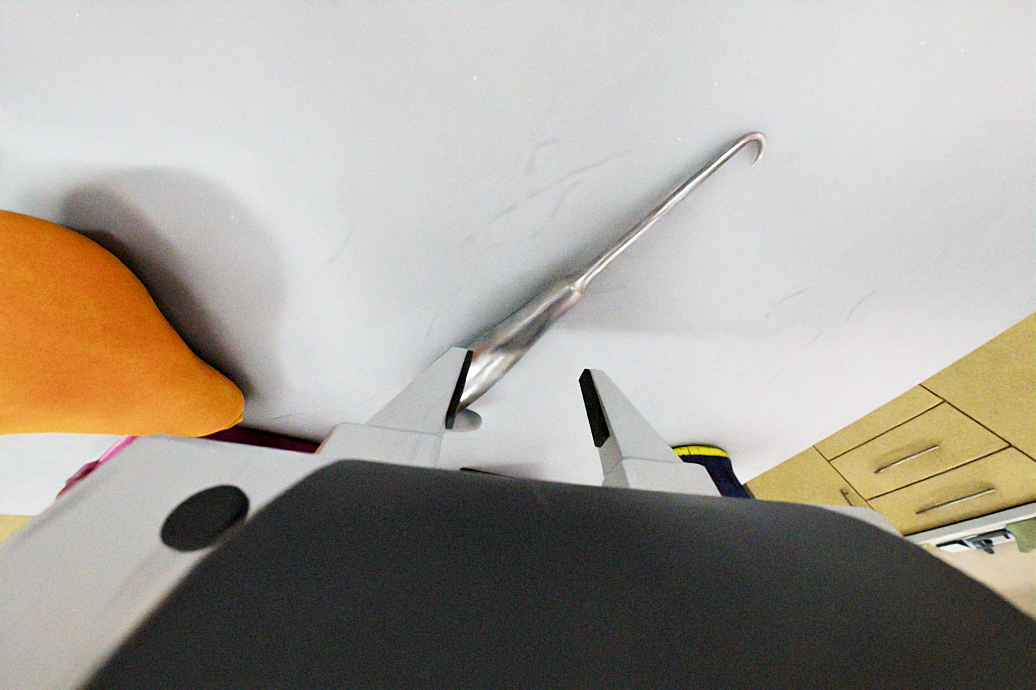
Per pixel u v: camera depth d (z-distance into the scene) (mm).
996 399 798
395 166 74
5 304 52
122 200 74
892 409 1044
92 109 59
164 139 65
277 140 68
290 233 85
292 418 156
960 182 83
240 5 51
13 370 55
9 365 54
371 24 55
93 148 65
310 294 100
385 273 96
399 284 100
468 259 95
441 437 67
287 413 152
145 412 89
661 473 60
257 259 90
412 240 89
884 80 65
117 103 59
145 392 86
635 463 61
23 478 198
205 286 95
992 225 94
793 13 56
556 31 58
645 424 76
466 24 56
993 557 1063
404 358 127
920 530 931
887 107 69
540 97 66
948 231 96
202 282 94
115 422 84
